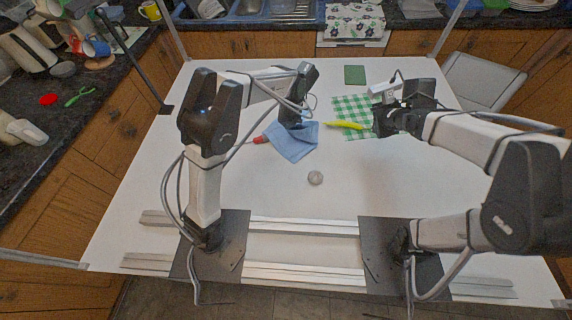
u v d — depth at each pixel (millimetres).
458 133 335
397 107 585
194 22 1373
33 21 1161
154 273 619
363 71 1048
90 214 1047
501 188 242
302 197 720
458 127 335
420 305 1241
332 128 875
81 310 1025
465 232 319
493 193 252
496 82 1068
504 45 1294
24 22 1161
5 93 1077
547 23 1153
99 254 658
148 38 1311
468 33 1256
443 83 981
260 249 638
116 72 1119
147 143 891
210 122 348
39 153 845
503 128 286
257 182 761
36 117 963
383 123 578
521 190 221
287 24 1302
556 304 518
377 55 1431
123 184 790
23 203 786
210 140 340
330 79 1045
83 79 1102
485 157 285
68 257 959
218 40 1458
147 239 674
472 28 1232
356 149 812
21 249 794
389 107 581
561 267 1162
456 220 338
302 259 616
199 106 365
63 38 1175
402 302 1253
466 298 544
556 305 518
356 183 736
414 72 1035
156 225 682
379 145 816
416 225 433
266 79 392
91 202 1049
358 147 816
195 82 354
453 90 1160
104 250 664
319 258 615
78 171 972
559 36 1217
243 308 1284
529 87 1387
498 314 1198
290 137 860
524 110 1417
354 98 961
